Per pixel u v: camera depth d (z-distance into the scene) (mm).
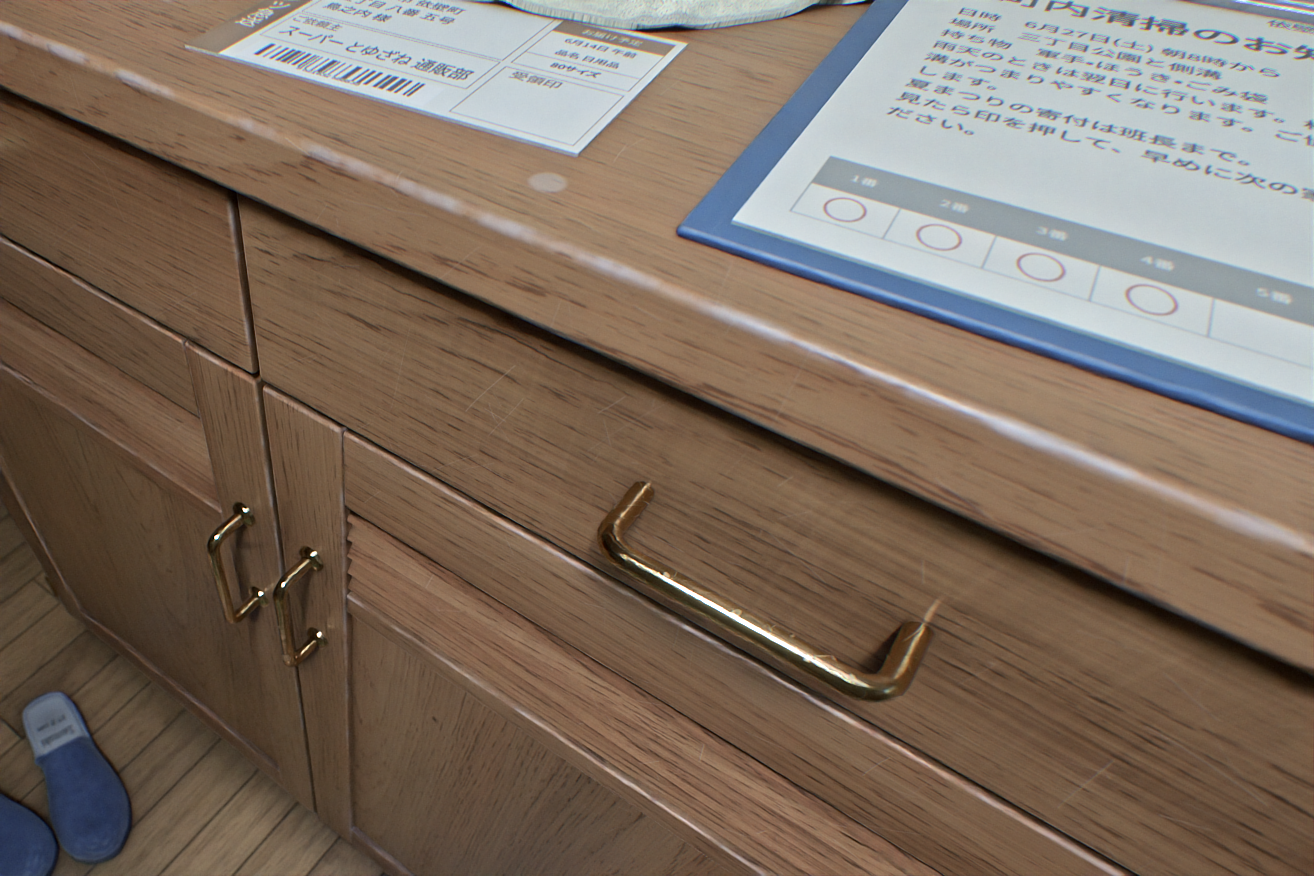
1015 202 222
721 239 216
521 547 341
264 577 556
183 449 510
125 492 648
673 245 220
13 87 342
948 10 301
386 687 562
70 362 536
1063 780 241
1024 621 216
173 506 598
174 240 356
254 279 337
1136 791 227
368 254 284
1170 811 225
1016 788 254
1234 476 167
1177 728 208
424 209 243
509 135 256
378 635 512
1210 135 243
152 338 432
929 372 188
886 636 248
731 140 254
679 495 265
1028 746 241
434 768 607
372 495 392
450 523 364
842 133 246
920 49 281
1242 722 196
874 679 226
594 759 425
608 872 523
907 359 190
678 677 330
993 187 227
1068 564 190
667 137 256
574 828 512
